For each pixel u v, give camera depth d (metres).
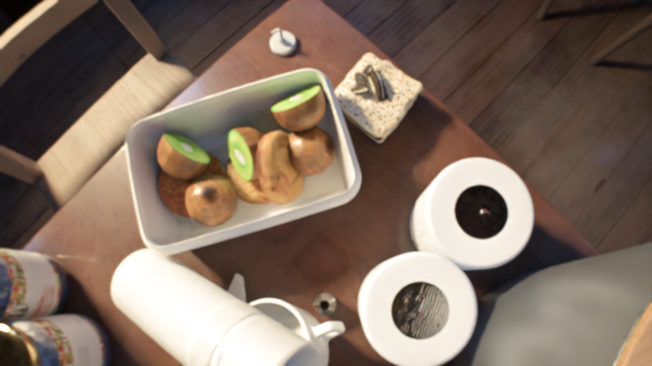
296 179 0.440
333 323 0.374
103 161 0.800
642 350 0.144
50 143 1.301
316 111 0.407
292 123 0.408
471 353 0.361
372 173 0.475
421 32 1.337
